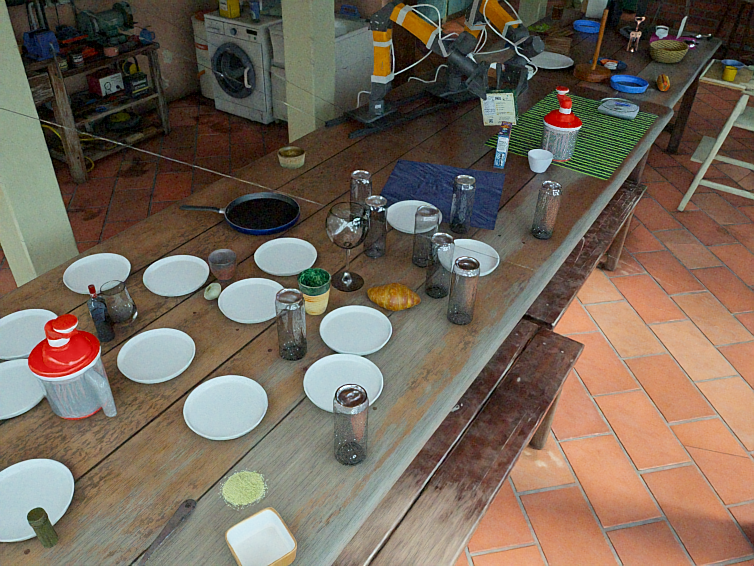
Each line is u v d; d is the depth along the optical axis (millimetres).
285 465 1216
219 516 1123
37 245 2175
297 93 3237
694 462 2208
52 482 1158
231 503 1145
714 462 2206
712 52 3628
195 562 1051
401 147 2385
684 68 3340
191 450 1238
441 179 2181
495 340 1524
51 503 1122
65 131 3520
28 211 2100
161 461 1215
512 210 2025
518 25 2377
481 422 1754
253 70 4240
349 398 1135
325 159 2286
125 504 1136
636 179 2959
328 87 3263
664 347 2696
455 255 1797
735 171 4099
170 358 1432
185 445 1247
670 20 6160
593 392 2469
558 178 2215
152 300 1611
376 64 2426
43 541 1048
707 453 2237
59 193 2175
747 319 2858
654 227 3491
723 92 5345
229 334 1514
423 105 2737
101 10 4046
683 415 2382
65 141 3570
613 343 2705
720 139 3369
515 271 1754
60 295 1617
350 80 4216
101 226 3352
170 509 1131
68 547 1064
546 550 1927
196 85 4957
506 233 1913
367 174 1836
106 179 3778
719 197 3800
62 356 1204
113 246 1804
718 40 3831
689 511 2044
